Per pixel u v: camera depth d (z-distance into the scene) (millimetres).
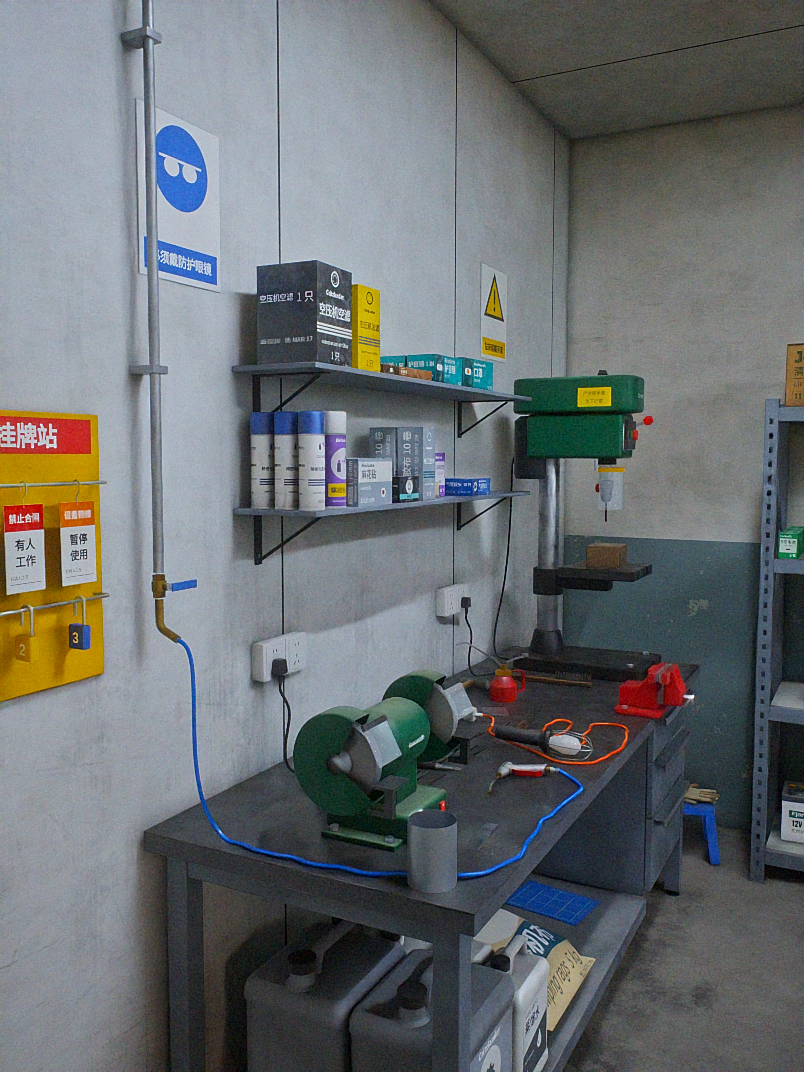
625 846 2852
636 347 3906
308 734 1680
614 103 3554
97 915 1712
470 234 3090
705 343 3776
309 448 1939
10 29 1474
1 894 1521
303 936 1992
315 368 1917
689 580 3872
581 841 2917
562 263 3953
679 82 3354
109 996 1747
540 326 3737
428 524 2890
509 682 2738
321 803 1677
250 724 2108
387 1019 1700
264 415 1994
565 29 2939
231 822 1839
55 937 1626
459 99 2974
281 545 2072
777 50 3088
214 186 1922
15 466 1499
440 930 1538
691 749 3916
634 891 2848
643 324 3886
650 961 2841
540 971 2006
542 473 3159
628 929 2650
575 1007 2275
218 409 1966
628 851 2848
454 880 1564
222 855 1708
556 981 2219
